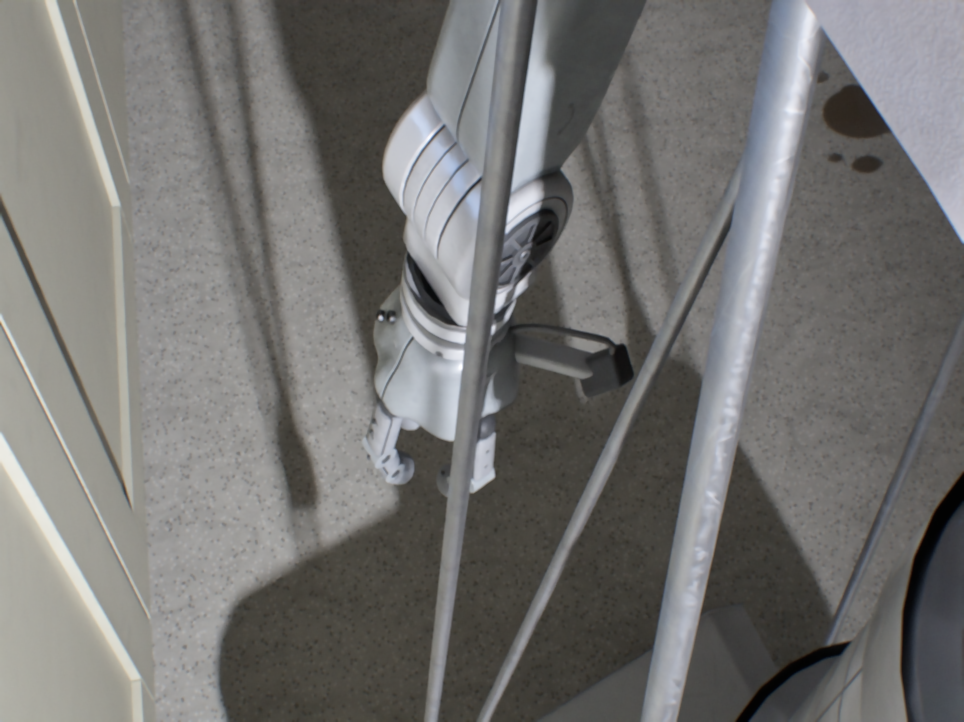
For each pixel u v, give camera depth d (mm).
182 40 1506
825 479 1302
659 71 1512
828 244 1420
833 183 1455
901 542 1277
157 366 1328
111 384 1093
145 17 1518
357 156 1446
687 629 198
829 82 1515
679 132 1477
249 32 1515
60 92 1016
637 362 1350
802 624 1238
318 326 1354
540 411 1322
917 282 1404
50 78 982
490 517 1272
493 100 234
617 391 1335
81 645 859
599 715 1059
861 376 1353
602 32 489
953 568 298
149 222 1400
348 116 1469
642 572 1254
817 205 1441
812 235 1424
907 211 1442
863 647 342
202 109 1466
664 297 1384
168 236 1394
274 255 1388
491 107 236
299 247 1394
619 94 1496
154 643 1207
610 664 1215
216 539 1252
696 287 418
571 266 1396
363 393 1324
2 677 665
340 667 1204
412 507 1273
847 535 1278
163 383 1320
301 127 1460
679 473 1299
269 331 1350
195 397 1315
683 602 193
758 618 1239
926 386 1351
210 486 1275
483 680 1204
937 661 288
